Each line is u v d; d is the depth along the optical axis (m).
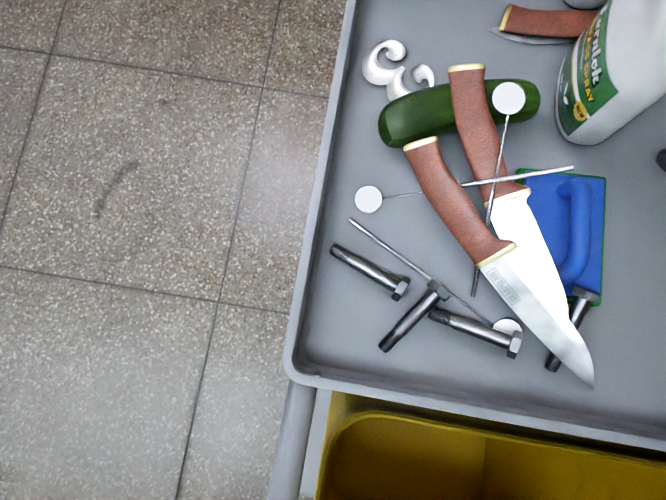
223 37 1.459
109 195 1.381
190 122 1.415
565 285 0.456
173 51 1.453
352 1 0.469
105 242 1.359
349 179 0.495
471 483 1.077
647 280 0.473
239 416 1.276
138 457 1.262
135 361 1.303
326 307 0.473
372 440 1.094
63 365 1.304
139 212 1.372
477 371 0.461
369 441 1.094
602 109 0.427
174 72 1.442
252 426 1.271
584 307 0.439
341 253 0.470
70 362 1.305
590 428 0.401
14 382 1.298
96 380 1.296
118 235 1.361
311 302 0.473
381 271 0.464
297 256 1.345
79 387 1.294
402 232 0.485
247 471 1.253
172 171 1.391
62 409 1.285
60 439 1.272
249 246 1.351
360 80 0.513
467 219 0.448
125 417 1.279
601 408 0.454
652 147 0.496
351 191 0.492
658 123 0.500
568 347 0.441
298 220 1.362
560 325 0.440
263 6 1.474
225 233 1.359
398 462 1.086
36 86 1.440
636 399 0.455
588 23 0.501
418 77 0.511
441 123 0.463
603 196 0.470
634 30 0.378
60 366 1.304
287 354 0.414
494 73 0.512
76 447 1.269
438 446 1.090
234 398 1.283
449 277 0.476
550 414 0.450
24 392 1.294
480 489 1.075
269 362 1.297
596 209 0.468
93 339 1.314
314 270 0.478
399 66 0.515
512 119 0.476
